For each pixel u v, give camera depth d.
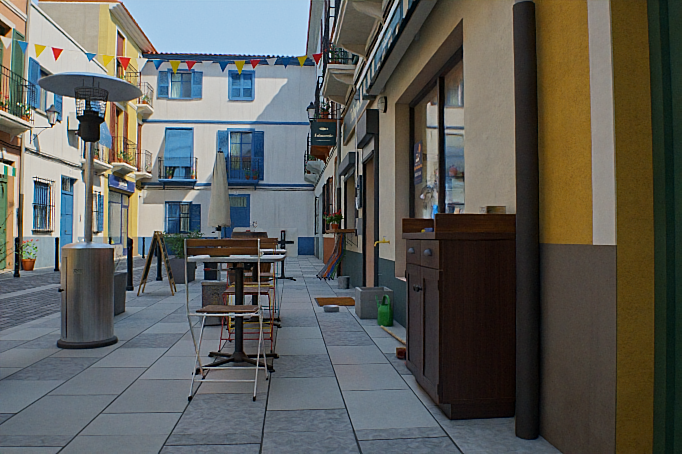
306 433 2.273
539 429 2.238
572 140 2.005
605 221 1.776
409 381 3.103
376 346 4.104
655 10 1.713
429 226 3.150
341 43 7.303
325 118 10.676
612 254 1.739
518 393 2.219
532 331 2.195
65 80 4.137
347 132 9.607
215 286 5.011
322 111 11.861
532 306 2.198
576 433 1.941
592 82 1.852
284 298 7.275
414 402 2.705
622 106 1.737
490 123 2.847
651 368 1.723
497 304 2.465
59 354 3.714
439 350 2.434
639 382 1.717
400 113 5.494
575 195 1.984
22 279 10.002
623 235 1.725
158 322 5.177
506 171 2.634
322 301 6.884
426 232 2.594
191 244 2.738
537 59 2.291
